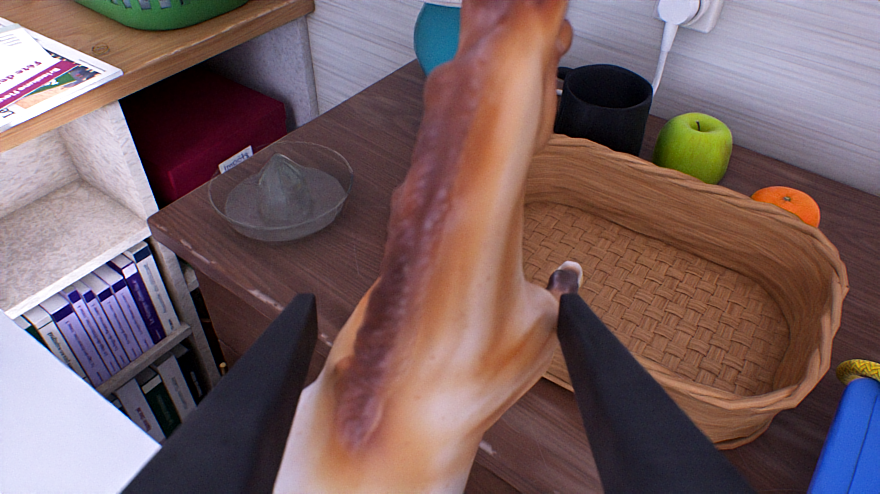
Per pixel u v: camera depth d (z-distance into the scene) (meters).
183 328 1.142
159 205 1.075
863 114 0.637
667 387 0.410
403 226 0.104
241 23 0.932
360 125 0.724
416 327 0.111
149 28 0.894
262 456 0.098
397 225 0.105
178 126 1.081
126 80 0.825
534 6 0.106
